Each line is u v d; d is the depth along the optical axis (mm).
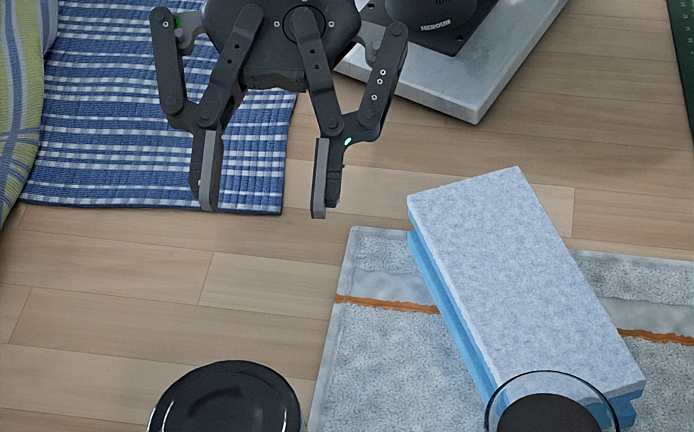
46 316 751
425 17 862
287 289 759
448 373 713
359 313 742
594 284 751
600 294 746
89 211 804
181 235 789
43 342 739
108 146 838
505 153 828
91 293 761
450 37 868
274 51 655
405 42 654
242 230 791
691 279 752
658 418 691
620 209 794
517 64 868
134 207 805
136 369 725
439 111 855
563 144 832
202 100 648
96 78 880
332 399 704
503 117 850
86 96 869
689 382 705
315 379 717
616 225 786
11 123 839
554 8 894
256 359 727
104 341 738
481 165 822
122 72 882
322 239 784
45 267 775
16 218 802
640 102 855
